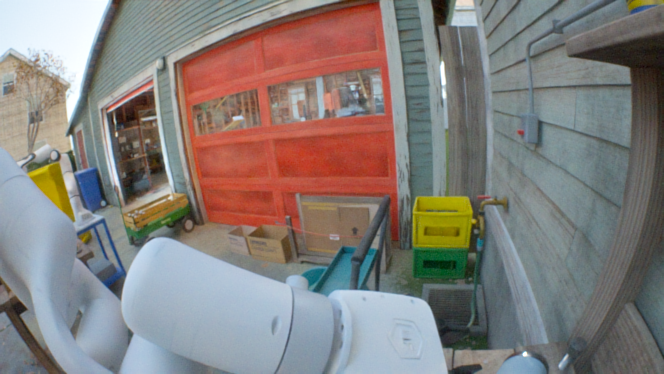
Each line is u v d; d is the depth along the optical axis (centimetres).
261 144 259.0
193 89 273.5
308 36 210.9
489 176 154.1
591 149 39.8
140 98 528.0
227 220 308.0
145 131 771.4
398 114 190.8
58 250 11.3
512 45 86.6
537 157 76.0
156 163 782.6
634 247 16.4
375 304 19.3
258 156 264.4
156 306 10.6
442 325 22.5
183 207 291.3
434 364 16.1
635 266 16.3
